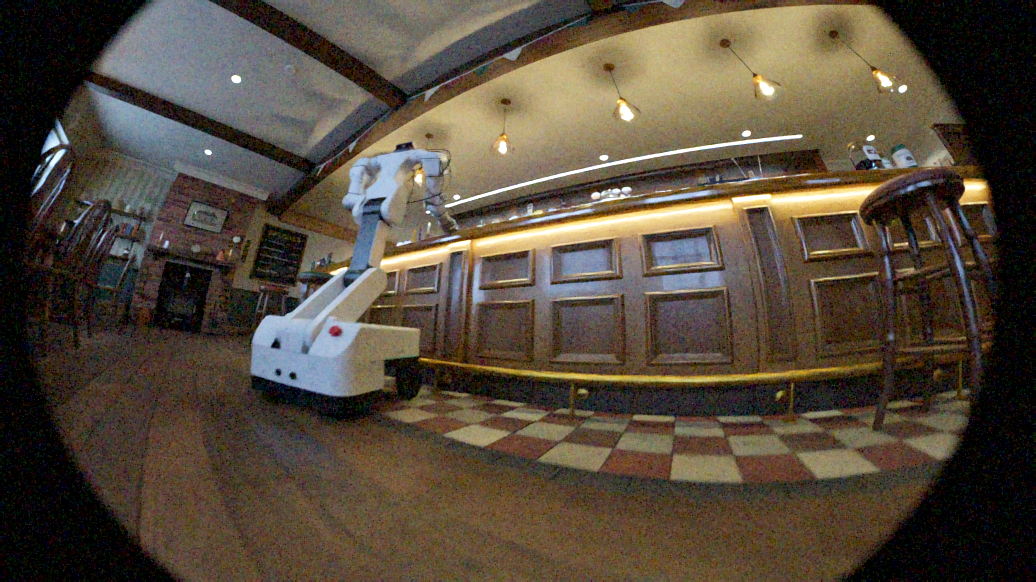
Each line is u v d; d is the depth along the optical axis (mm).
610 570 196
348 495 345
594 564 212
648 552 220
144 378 561
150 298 2100
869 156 587
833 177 656
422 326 1697
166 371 745
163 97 1258
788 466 347
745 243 885
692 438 627
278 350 784
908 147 1298
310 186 3285
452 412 988
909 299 489
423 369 1572
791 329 724
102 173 1539
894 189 319
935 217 236
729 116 1999
